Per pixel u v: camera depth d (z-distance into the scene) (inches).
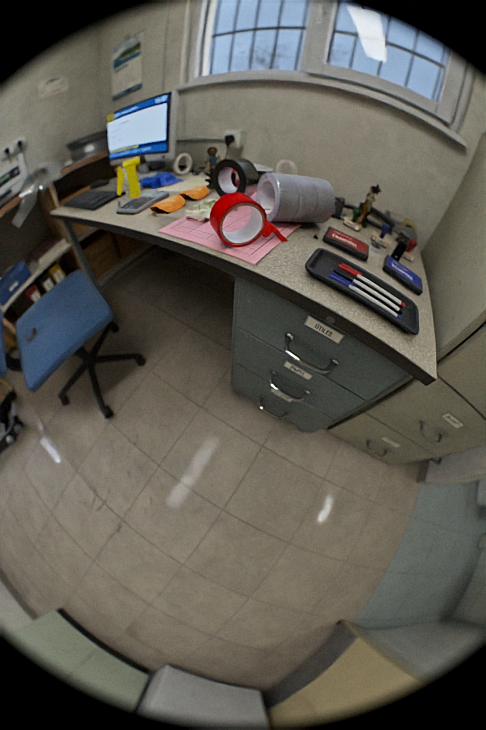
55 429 30.73
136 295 49.34
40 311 22.70
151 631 13.22
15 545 13.44
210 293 51.18
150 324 45.17
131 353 37.73
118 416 34.57
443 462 27.36
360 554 24.94
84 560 19.04
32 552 14.89
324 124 16.17
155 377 39.24
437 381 14.25
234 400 38.65
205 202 16.08
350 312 11.86
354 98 10.37
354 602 18.89
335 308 11.85
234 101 16.91
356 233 18.31
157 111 14.15
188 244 13.87
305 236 16.00
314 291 12.37
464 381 12.06
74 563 17.85
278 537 27.21
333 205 14.46
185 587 20.75
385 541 25.85
